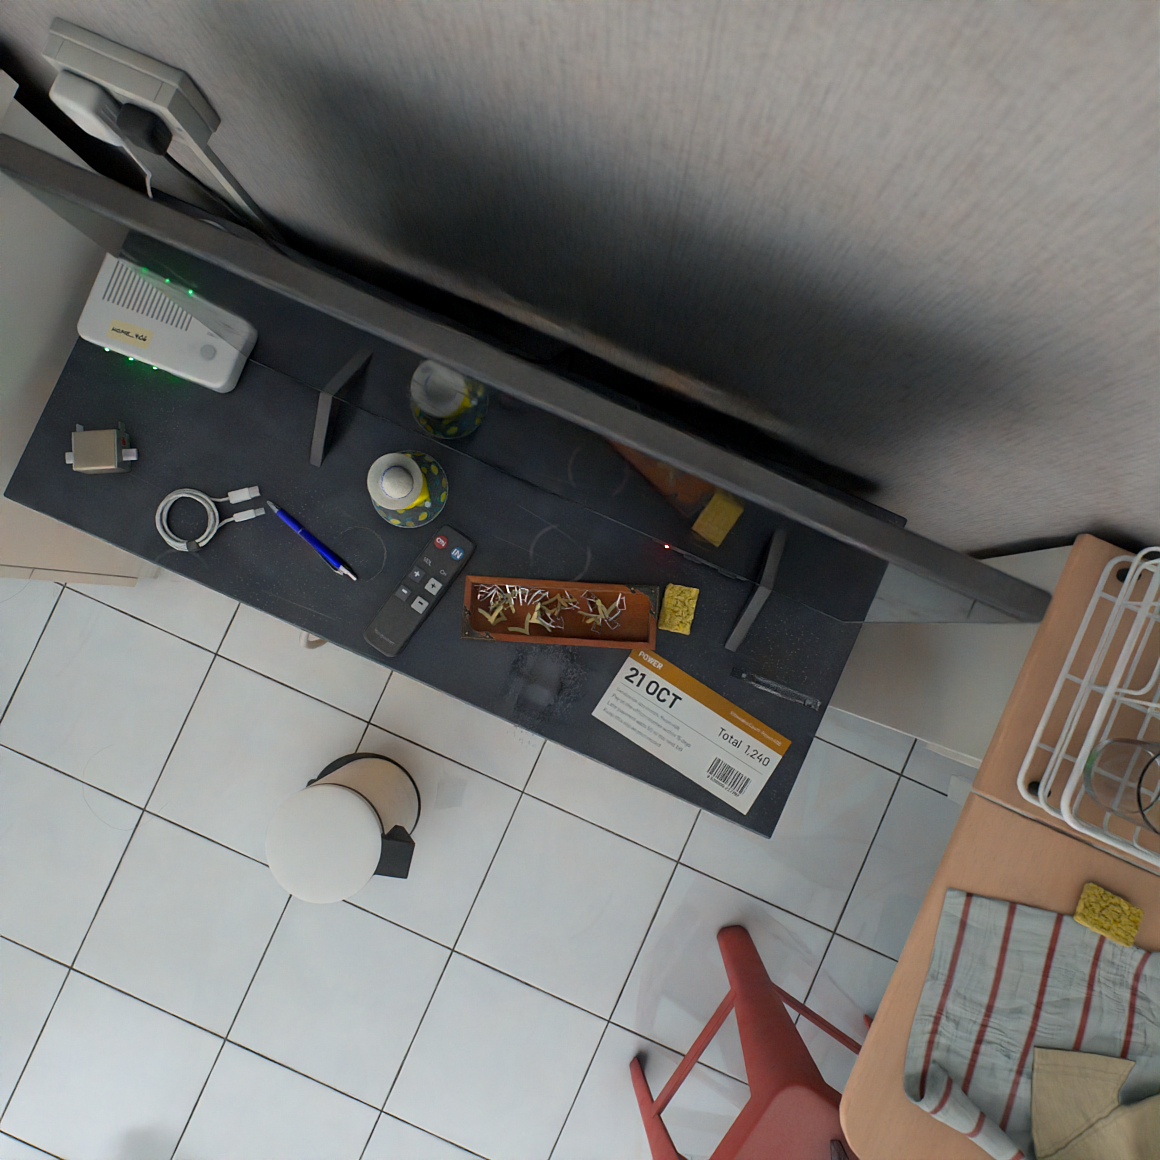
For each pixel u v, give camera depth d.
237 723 1.558
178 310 0.997
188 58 0.722
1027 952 0.820
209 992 1.537
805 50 0.415
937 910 0.823
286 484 1.023
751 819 1.005
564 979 1.537
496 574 1.017
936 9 0.361
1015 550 1.069
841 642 1.013
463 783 1.552
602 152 0.584
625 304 0.836
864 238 0.549
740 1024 1.274
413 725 1.557
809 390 0.846
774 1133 1.089
